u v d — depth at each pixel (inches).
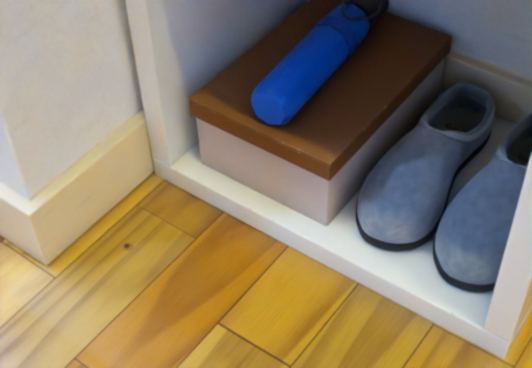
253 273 35.12
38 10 29.64
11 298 34.42
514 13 36.72
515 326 30.17
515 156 37.28
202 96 35.51
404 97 36.25
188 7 34.17
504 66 38.87
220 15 36.37
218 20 36.41
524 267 27.92
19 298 34.41
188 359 32.15
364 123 34.02
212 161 37.54
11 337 33.01
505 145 35.47
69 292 34.59
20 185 33.25
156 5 32.37
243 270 35.24
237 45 38.58
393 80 35.99
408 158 34.83
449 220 33.12
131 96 36.47
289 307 33.82
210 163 37.75
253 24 38.97
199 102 35.23
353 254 34.19
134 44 33.89
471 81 39.90
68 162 34.72
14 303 34.23
